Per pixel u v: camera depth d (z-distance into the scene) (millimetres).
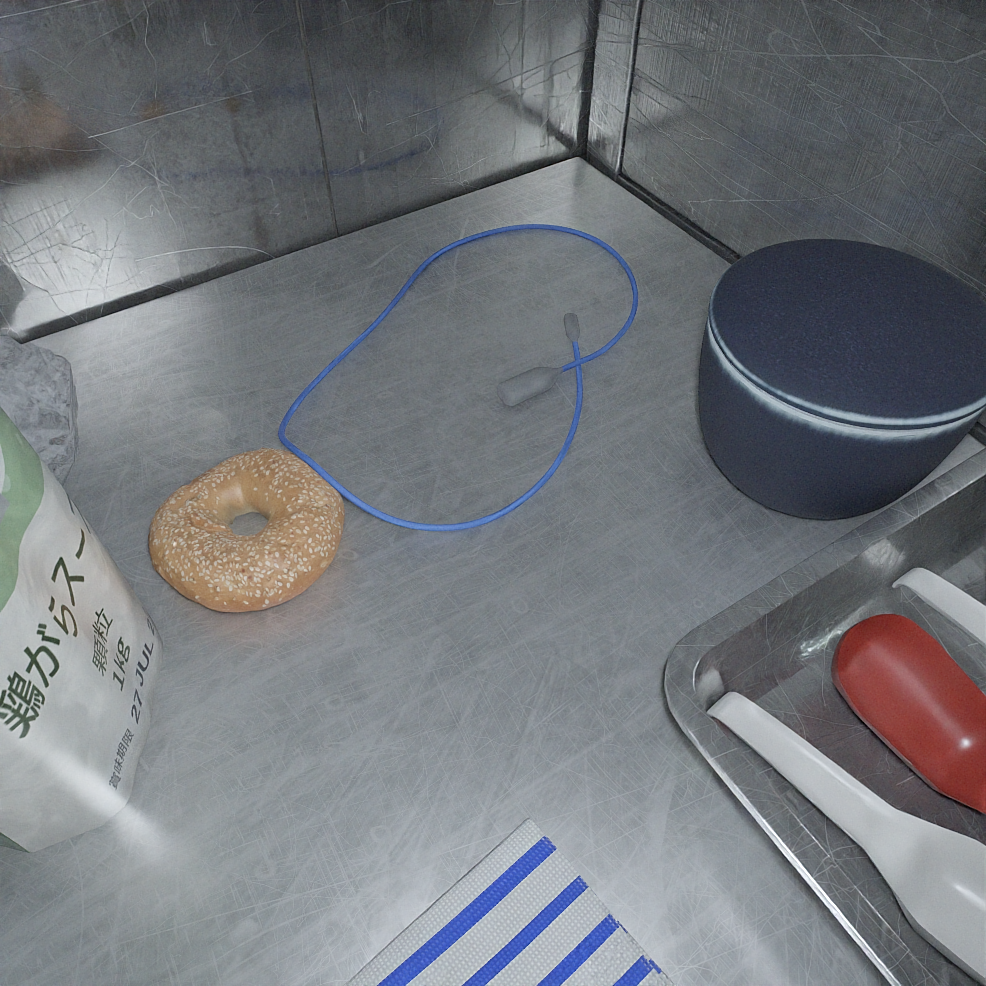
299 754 323
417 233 559
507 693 340
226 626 361
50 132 426
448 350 480
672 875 294
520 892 285
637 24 530
